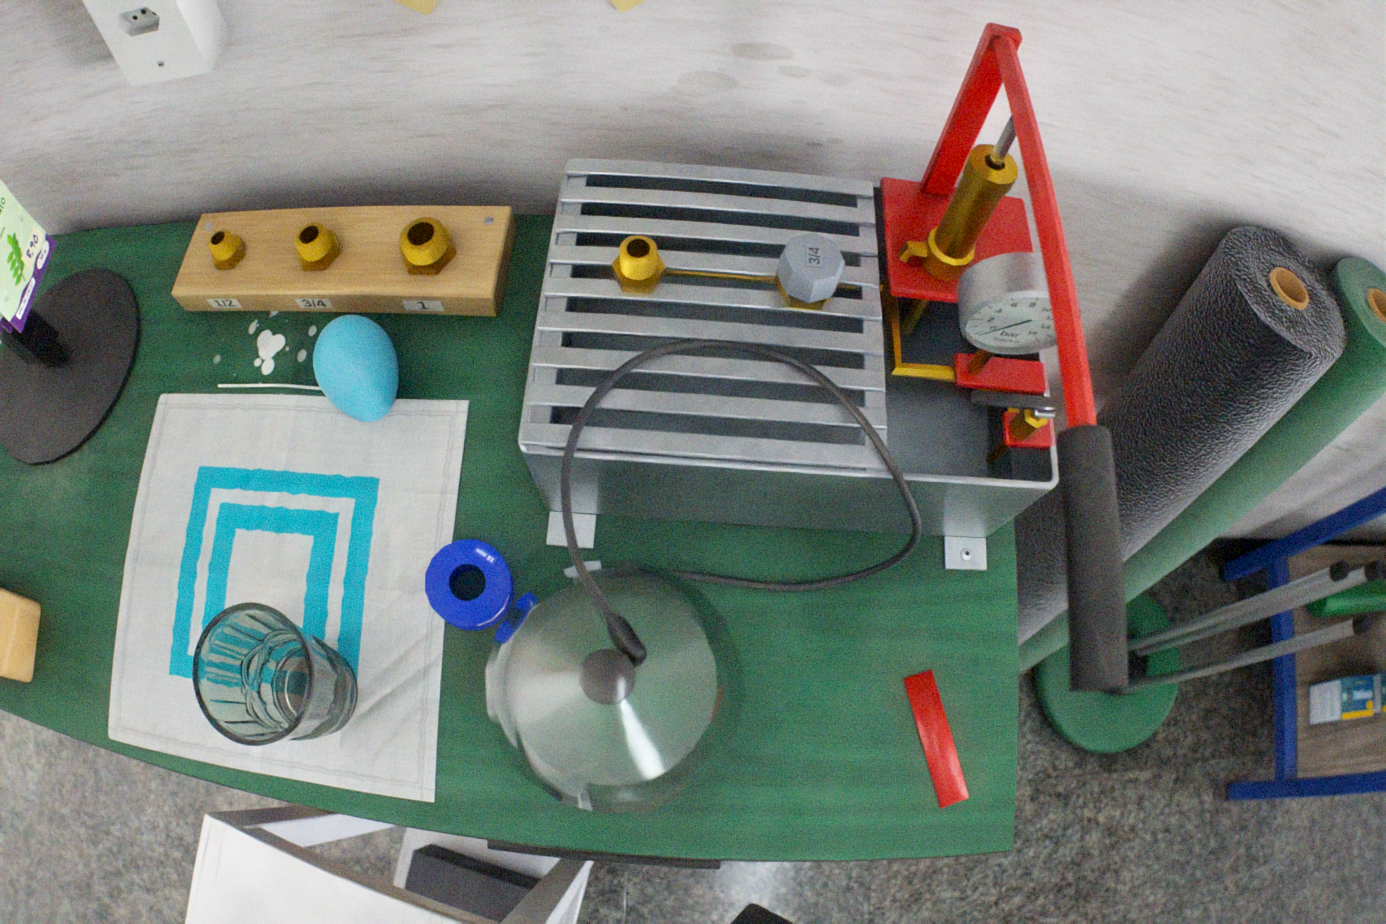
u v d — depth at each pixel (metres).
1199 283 0.568
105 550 0.498
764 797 0.475
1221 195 0.530
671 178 0.491
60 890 1.097
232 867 0.522
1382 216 0.495
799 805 0.474
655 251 0.442
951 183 0.479
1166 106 0.457
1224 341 0.538
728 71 0.488
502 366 0.565
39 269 0.422
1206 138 0.476
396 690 0.483
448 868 1.010
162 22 0.370
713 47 0.469
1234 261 0.527
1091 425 0.278
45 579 0.484
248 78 0.474
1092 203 0.572
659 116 0.532
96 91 0.455
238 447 0.531
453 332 0.572
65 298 0.560
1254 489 0.717
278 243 0.560
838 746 0.488
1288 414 0.627
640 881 1.243
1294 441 0.638
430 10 0.433
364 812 0.454
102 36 0.367
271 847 0.532
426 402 0.551
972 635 0.516
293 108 0.511
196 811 1.211
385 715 0.476
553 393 0.436
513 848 0.531
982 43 0.369
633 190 0.485
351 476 0.529
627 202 0.482
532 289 0.587
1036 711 1.371
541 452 0.428
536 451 0.428
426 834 1.113
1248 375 0.532
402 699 0.481
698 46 0.468
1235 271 0.522
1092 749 1.310
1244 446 0.602
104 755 1.222
